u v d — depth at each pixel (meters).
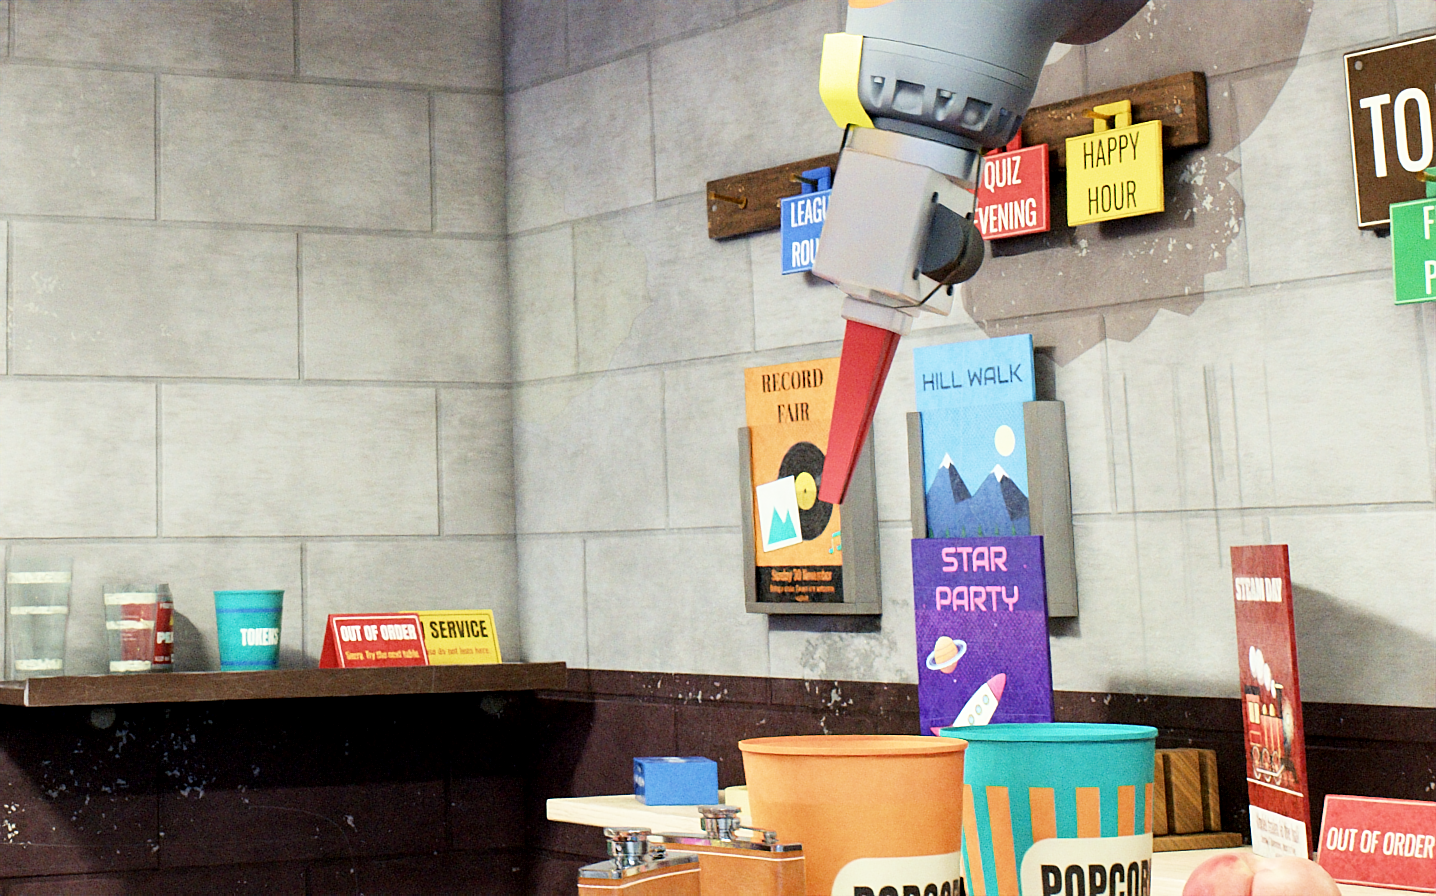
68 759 3.553
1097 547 2.840
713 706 3.424
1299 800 2.384
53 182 3.685
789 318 3.340
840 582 3.164
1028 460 2.888
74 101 3.718
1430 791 2.445
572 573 3.737
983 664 2.655
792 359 3.328
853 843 1.523
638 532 3.600
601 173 3.742
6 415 3.601
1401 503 2.496
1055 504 2.870
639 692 3.572
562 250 3.817
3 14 3.698
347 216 3.855
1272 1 2.677
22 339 3.628
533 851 3.776
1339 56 2.598
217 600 3.547
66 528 3.607
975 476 2.969
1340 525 2.557
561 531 3.769
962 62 1.492
